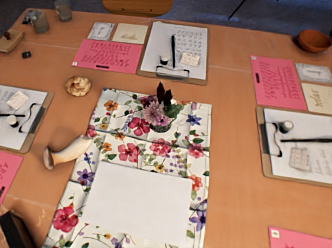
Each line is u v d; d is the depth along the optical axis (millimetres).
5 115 821
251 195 617
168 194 630
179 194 628
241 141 722
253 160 680
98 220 597
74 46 1051
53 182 676
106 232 583
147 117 684
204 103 823
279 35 1030
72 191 655
